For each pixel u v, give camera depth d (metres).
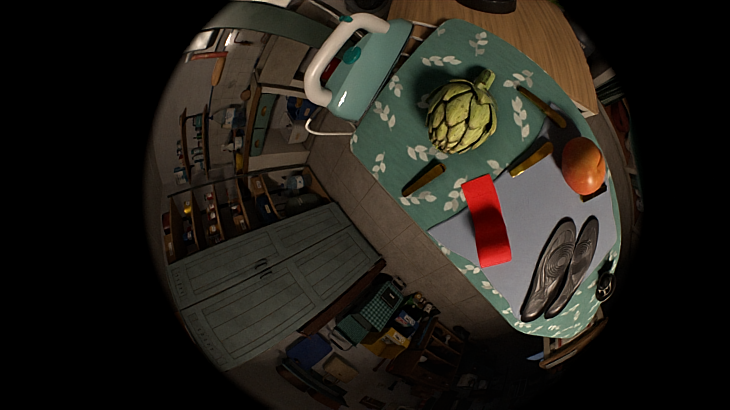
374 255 1.475
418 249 1.348
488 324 1.115
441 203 0.258
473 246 0.243
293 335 0.769
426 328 1.215
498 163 0.199
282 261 0.890
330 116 1.524
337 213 1.558
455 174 0.237
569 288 0.127
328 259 1.152
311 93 0.212
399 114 0.258
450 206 0.251
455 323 1.324
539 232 0.178
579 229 0.128
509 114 0.172
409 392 0.665
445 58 0.191
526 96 0.144
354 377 0.646
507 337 0.991
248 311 0.454
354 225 1.654
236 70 0.604
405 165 0.275
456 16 0.168
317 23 0.158
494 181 0.207
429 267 1.333
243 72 0.695
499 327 1.046
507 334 0.992
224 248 0.583
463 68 0.184
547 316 0.149
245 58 0.586
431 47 0.194
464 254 0.253
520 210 0.193
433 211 0.268
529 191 0.180
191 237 0.416
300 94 1.090
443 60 0.194
